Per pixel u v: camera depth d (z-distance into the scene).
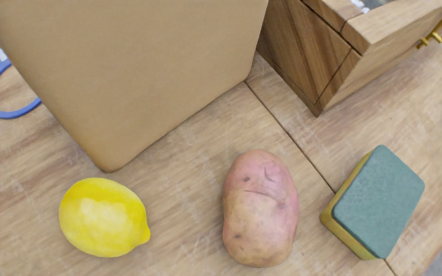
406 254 0.235
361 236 0.211
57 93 0.138
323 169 0.270
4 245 0.219
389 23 0.202
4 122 0.273
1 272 0.208
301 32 0.249
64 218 0.184
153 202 0.248
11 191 0.241
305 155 0.278
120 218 0.189
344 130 0.291
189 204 0.249
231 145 0.276
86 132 0.180
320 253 0.235
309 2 0.221
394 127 0.297
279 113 0.295
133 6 0.134
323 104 0.274
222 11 0.189
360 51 0.202
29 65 0.114
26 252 0.219
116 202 0.192
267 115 0.293
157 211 0.244
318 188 0.261
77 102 0.154
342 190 0.243
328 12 0.209
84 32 0.124
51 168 0.255
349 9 0.205
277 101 0.301
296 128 0.288
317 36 0.234
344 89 0.258
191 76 0.227
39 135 0.269
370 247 0.208
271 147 0.277
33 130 0.271
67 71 0.132
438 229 0.247
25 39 0.102
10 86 0.293
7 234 0.224
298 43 0.261
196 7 0.167
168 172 0.260
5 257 0.214
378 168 0.239
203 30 0.191
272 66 0.319
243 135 0.281
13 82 0.296
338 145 0.283
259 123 0.288
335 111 0.301
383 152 0.246
